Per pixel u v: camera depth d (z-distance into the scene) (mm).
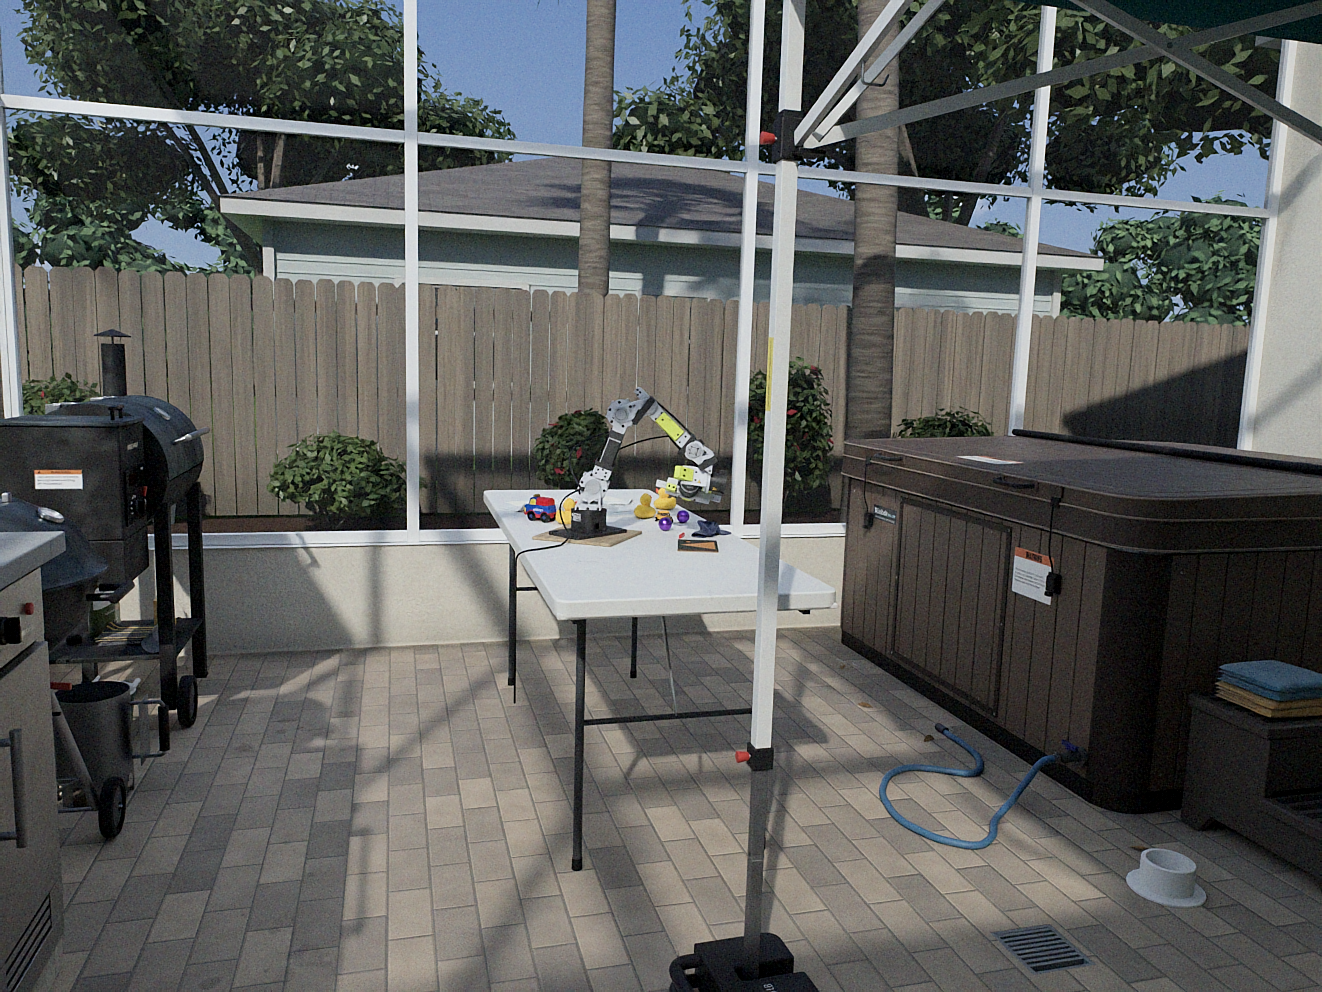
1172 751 2842
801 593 2290
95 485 2817
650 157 4306
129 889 2293
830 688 3885
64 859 2418
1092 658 2887
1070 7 1860
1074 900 2373
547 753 3159
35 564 1755
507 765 3057
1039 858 2573
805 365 7456
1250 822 2584
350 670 3924
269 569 4090
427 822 2667
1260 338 5329
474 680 3849
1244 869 2549
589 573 2421
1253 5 1967
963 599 3540
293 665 3964
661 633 4599
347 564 4173
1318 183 5014
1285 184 5199
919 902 2343
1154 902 2375
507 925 2195
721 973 1889
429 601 4289
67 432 2779
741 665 4147
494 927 2186
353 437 7168
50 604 2131
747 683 3915
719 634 4612
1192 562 2765
